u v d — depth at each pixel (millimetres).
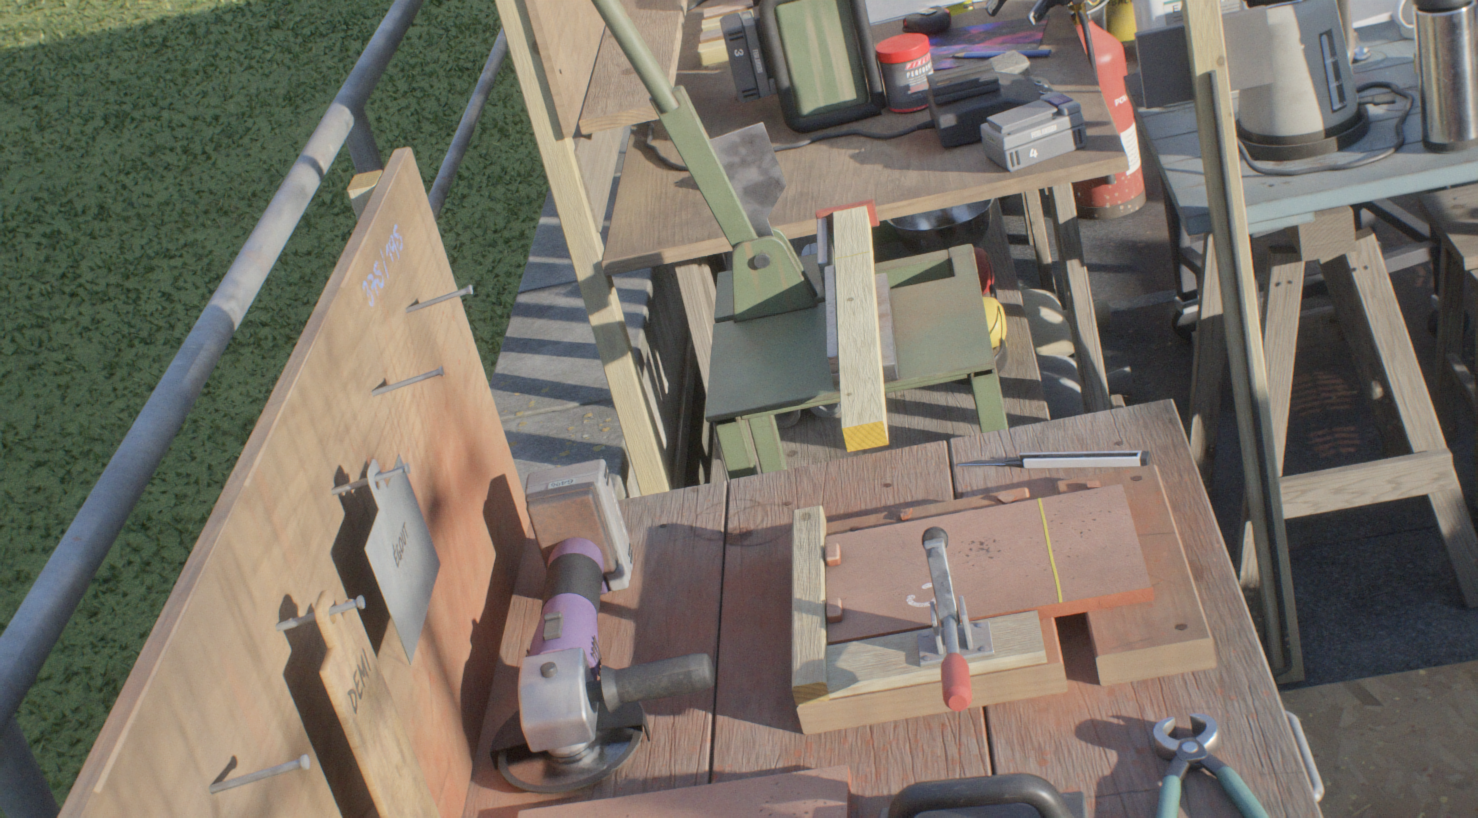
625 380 2785
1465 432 3389
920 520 1826
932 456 2010
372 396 1641
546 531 1869
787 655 1761
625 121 2661
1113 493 1792
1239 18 2500
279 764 1302
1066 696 1620
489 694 1811
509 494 2019
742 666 1762
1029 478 1930
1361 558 3143
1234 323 2651
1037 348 3896
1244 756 1508
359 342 1635
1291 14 2640
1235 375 2688
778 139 2952
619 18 2172
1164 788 1475
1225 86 2500
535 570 1991
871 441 1948
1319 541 3204
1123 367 3859
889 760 1600
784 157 2880
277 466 1400
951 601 1622
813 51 2907
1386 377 2804
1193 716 1534
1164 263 4216
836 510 1960
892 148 2813
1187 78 2538
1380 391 3280
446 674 1695
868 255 2291
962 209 3780
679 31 2933
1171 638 1607
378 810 1359
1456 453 3339
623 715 1699
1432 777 2663
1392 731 2760
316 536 1450
